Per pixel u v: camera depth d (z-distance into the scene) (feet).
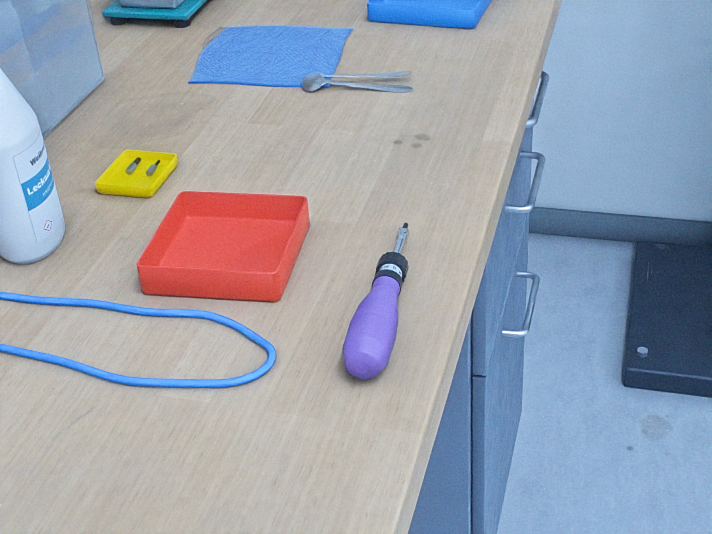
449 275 2.826
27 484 2.287
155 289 2.819
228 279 2.753
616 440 6.349
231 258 2.947
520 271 5.021
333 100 3.751
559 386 6.777
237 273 2.736
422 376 2.495
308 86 3.819
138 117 3.740
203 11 4.555
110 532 2.160
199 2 4.473
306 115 3.667
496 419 4.811
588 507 5.933
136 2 4.439
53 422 2.446
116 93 3.919
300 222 2.945
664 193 7.794
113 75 4.056
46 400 2.512
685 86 7.280
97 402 2.494
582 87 7.488
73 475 2.301
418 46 4.096
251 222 3.096
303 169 3.354
